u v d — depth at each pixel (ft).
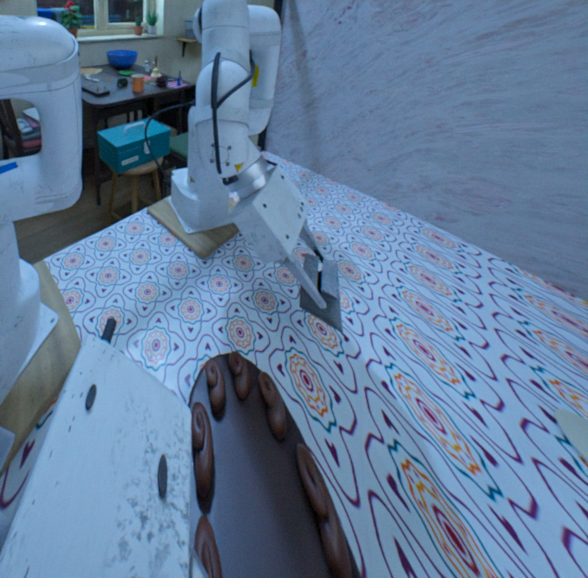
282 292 1.753
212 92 1.363
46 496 0.636
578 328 2.038
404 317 1.759
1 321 1.315
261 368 1.444
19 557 0.616
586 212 2.077
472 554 1.353
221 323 1.576
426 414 1.510
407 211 2.489
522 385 1.721
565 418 1.665
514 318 1.958
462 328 1.815
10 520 0.707
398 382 1.545
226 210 2.265
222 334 1.531
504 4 2.018
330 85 2.794
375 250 2.096
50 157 1.153
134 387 0.721
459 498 1.408
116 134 4.882
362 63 2.551
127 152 4.629
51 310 1.564
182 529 0.677
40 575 0.617
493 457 1.511
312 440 1.353
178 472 0.696
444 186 2.308
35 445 1.323
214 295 1.723
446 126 2.223
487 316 1.914
